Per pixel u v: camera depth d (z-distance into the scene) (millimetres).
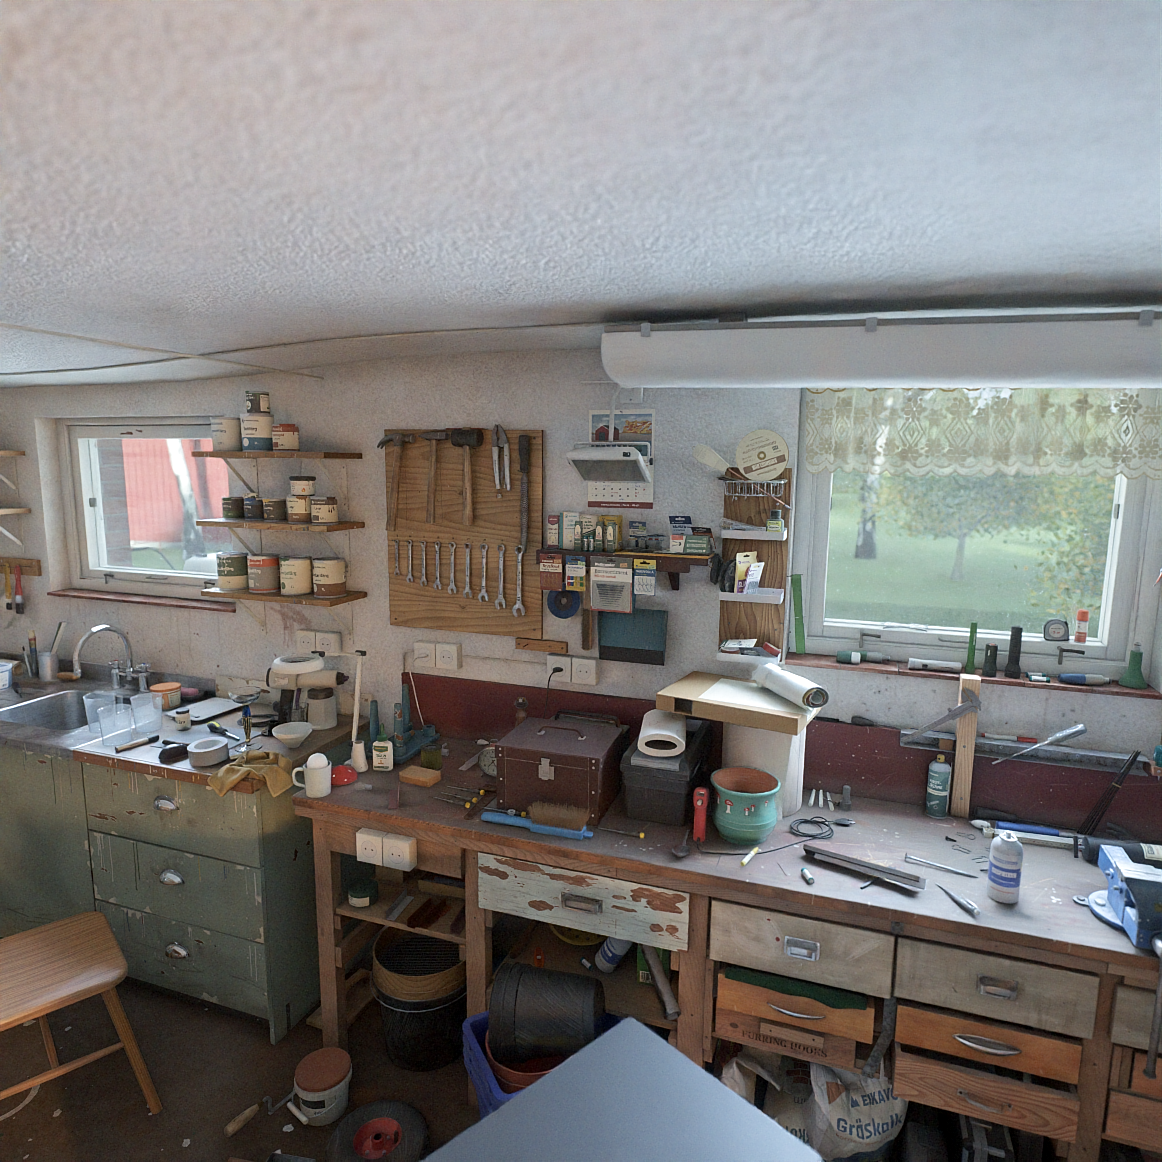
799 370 1672
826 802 2178
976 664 2162
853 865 1796
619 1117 1104
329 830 2174
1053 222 1047
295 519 2571
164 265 1327
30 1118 2122
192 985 2457
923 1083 1674
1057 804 2046
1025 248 1186
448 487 2521
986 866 1838
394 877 2386
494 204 975
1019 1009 1612
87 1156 2008
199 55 576
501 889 2004
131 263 1308
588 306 1705
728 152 792
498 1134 1074
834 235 1135
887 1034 1733
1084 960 1549
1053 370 1516
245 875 2310
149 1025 2475
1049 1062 1609
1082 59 588
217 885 2355
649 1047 1237
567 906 1921
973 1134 1767
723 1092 1150
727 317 1756
